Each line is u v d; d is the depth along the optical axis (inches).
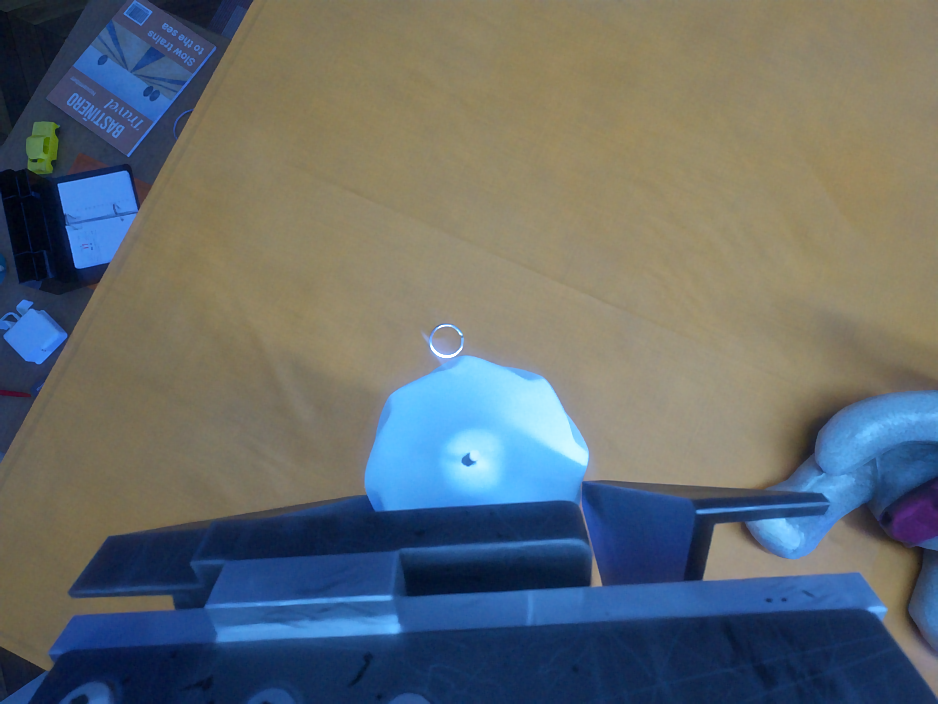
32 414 19.16
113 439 18.99
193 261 19.75
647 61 20.41
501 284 19.43
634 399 18.83
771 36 20.44
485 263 19.54
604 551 5.54
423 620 2.51
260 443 18.88
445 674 2.26
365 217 19.84
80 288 38.82
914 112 19.95
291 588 2.49
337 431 18.88
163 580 2.81
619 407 18.81
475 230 19.70
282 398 19.06
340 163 20.12
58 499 18.77
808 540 16.38
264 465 18.78
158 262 19.77
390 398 6.44
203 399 19.11
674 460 18.55
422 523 2.77
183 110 40.39
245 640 2.49
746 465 18.48
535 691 2.17
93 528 18.62
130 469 18.85
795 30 20.45
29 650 18.16
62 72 40.97
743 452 18.54
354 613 2.46
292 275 19.62
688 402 18.78
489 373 6.24
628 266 19.43
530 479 5.45
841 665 2.16
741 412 18.71
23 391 37.95
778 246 19.42
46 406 19.19
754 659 2.21
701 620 2.38
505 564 2.68
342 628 2.50
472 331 19.24
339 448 18.81
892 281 19.18
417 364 19.13
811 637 2.27
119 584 2.81
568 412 18.82
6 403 37.87
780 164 19.80
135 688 2.32
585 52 20.50
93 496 18.76
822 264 19.31
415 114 20.31
